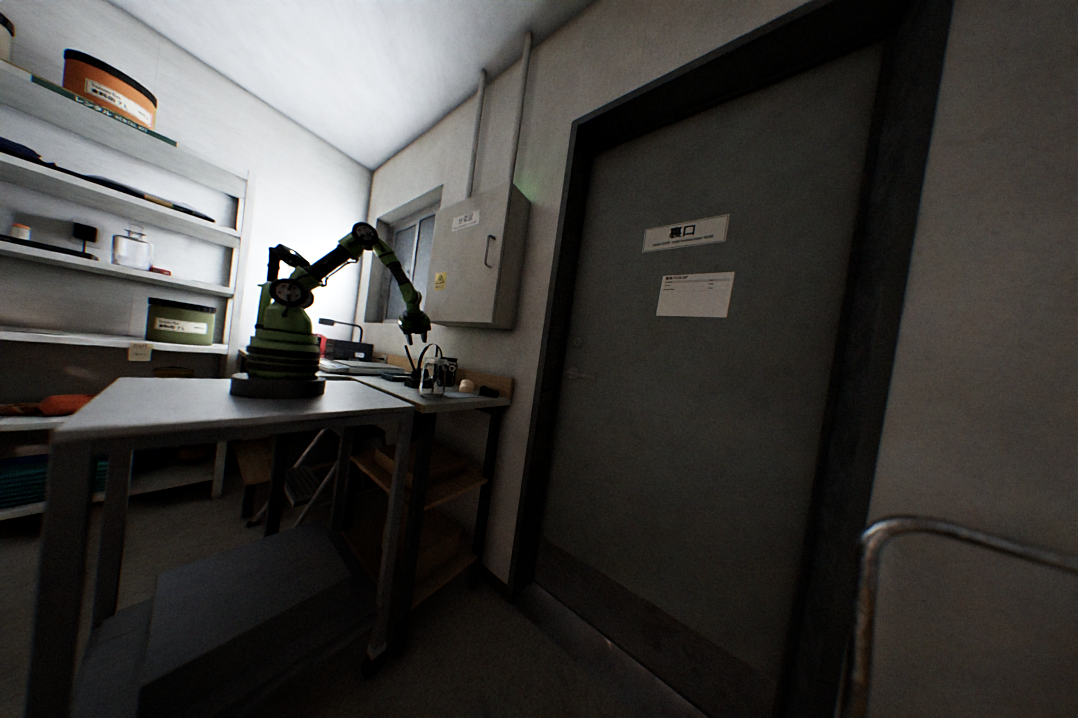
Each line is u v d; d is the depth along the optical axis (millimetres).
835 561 530
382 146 1822
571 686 772
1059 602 395
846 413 571
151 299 1226
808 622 595
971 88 470
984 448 440
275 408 533
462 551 1045
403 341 1638
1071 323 403
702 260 816
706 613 752
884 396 503
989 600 428
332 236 1948
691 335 821
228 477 1564
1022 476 419
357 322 2104
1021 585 413
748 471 718
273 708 644
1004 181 445
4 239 945
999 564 425
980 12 470
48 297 1145
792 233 697
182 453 1404
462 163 1388
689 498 795
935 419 470
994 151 452
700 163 837
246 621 565
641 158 952
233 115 1499
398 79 1344
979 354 448
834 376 624
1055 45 426
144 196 1113
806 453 655
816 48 664
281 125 1660
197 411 456
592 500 977
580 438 1022
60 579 341
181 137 1368
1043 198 423
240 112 1518
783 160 717
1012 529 421
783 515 672
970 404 450
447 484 940
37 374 1146
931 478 468
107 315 1262
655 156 923
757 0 668
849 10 592
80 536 348
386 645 747
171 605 576
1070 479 396
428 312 1231
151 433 386
